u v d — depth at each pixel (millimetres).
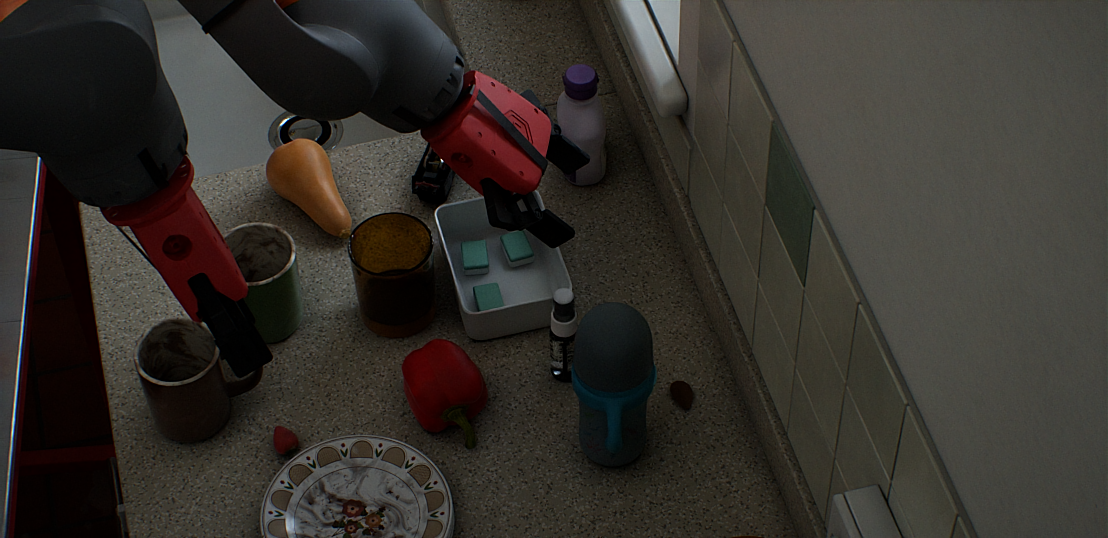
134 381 1974
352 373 1975
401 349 1993
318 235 2093
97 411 3081
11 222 2166
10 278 2113
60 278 3258
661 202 2112
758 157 1734
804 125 1607
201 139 2541
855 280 1556
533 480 1888
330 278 2054
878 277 1503
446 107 1834
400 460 1870
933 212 1356
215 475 1899
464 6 2317
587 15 2281
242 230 1975
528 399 1950
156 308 2034
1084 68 1071
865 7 1401
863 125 1462
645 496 1874
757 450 1905
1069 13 1075
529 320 1986
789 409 1813
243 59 1731
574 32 2284
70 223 2405
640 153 2159
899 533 1553
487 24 2296
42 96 1286
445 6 2332
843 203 1550
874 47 1401
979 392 1340
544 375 1968
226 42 1724
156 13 2675
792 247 1689
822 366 1676
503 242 2058
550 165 2150
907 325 1460
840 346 1612
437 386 1881
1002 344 1280
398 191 2131
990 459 1345
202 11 1712
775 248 1743
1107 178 1073
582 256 2066
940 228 1349
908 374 1481
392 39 1765
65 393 3104
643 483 1883
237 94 2593
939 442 1443
